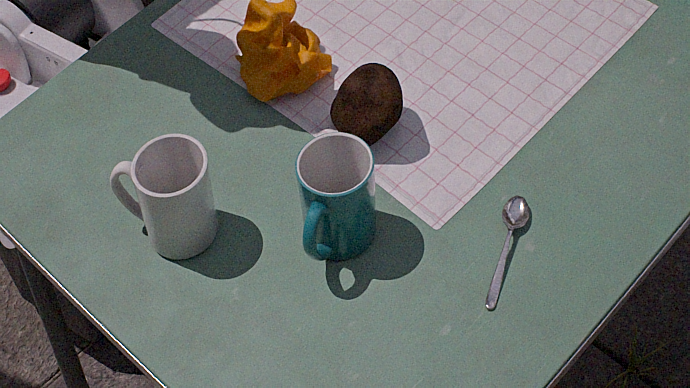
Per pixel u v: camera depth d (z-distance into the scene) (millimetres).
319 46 1445
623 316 2065
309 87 1402
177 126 1381
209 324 1202
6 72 1985
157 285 1238
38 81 2017
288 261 1244
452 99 1370
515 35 1429
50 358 2110
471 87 1380
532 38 1424
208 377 1162
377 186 1298
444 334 1171
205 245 1255
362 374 1150
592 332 1163
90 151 1368
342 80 1405
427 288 1208
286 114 1377
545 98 1360
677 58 1385
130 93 1423
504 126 1337
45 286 1512
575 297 1185
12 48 1944
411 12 1470
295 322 1195
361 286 1216
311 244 1174
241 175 1325
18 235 1297
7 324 2165
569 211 1255
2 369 2102
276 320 1199
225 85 1417
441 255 1233
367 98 1290
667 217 1238
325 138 1222
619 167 1287
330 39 1451
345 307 1202
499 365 1143
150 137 1374
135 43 1478
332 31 1460
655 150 1298
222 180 1323
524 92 1368
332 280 1224
